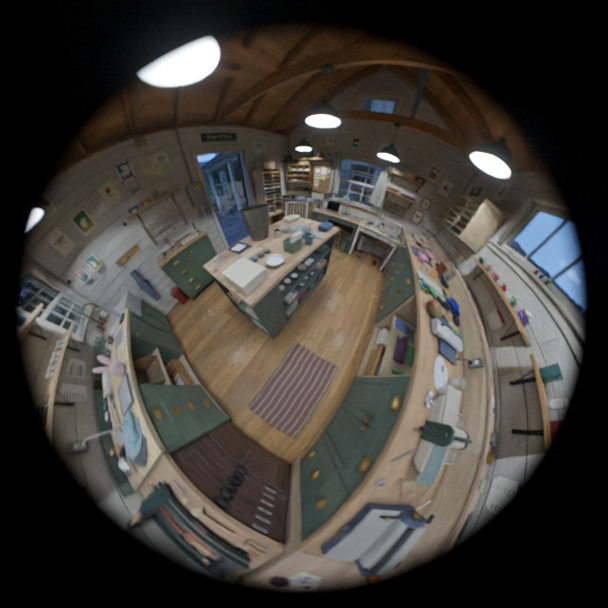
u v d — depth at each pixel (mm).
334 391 1061
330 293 1752
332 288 1807
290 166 1675
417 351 450
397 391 441
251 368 1162
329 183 1709
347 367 1200
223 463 308
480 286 376
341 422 684
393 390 474
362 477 179
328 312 1577
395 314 1037
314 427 853
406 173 785
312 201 1966
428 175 631
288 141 1199
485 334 263
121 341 321
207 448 345
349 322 1505
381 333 1249
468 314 438
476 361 244
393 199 1343
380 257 2429
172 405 408
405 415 283
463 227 483
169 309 1439
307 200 2016
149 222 610
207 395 846
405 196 1092
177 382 845
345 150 1042
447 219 683
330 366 1200
